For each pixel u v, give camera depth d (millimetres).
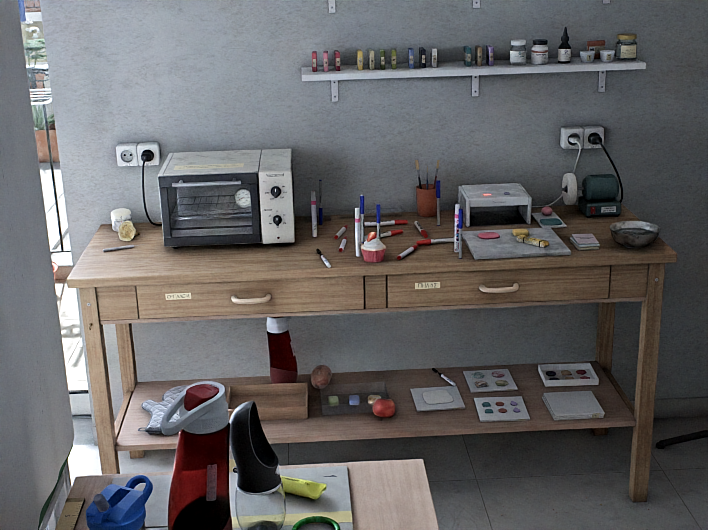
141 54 3131
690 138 3305
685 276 3462
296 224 3209
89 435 3620
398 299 2868
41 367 1718
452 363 3525
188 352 3462
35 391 1686
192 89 3173
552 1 3141
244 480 1480
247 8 3102
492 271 2855
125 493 1378
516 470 3317
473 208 3275
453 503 3144
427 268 2825
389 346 3492
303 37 3139
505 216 3218
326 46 3151
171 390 3264
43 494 1717
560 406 3108
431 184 3270
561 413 3065
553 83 3224
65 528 1550
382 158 3276
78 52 3120
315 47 3150
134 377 3359
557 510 3093
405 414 3125
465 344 3504
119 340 3313
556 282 2875
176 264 2875
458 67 3065
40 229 1754
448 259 2851
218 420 1393
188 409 1389
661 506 3099
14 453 1548
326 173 3282
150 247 3028
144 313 2843
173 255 2951
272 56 3153
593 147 3254
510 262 2831
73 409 3741
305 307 2862
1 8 1589
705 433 3329
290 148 3250
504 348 3516
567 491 3191
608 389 3247
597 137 3207
